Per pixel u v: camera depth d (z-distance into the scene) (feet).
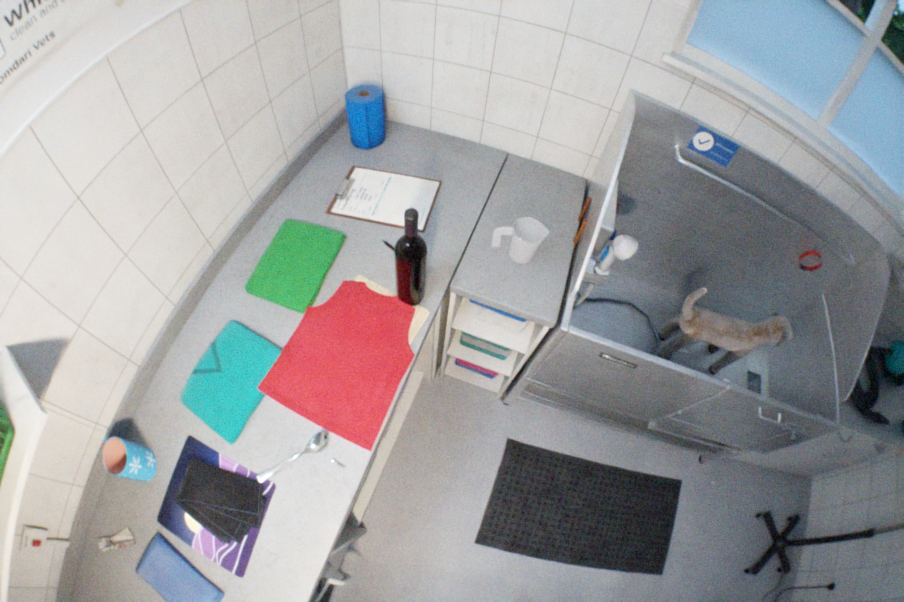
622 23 2.575
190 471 2.140
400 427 5.110
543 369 3.890
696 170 3.180
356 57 3.831
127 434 2.281
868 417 2.691
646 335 4.664
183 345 2.776
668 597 4.039
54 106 1.082
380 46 3.624
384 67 3.858
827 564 3.028
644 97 3.010
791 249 3.448
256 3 2.239
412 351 2.950
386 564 4.335
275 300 3.023
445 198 3.828
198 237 2.837
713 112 2.850
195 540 1.967
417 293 3.012
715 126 2.954
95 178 1.606
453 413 5.593
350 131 4.028
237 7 2.086
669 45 2.543
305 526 2.194
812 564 3.392
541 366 3.845
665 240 4.339
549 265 3.492
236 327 2.855
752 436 3.533
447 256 3.454
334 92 4.009
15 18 0.502
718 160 3.144
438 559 4.437
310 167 3.963
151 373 2.547
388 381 2.800
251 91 2.751
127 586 1.572
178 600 1.615
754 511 4.715
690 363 4.484
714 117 2.885
